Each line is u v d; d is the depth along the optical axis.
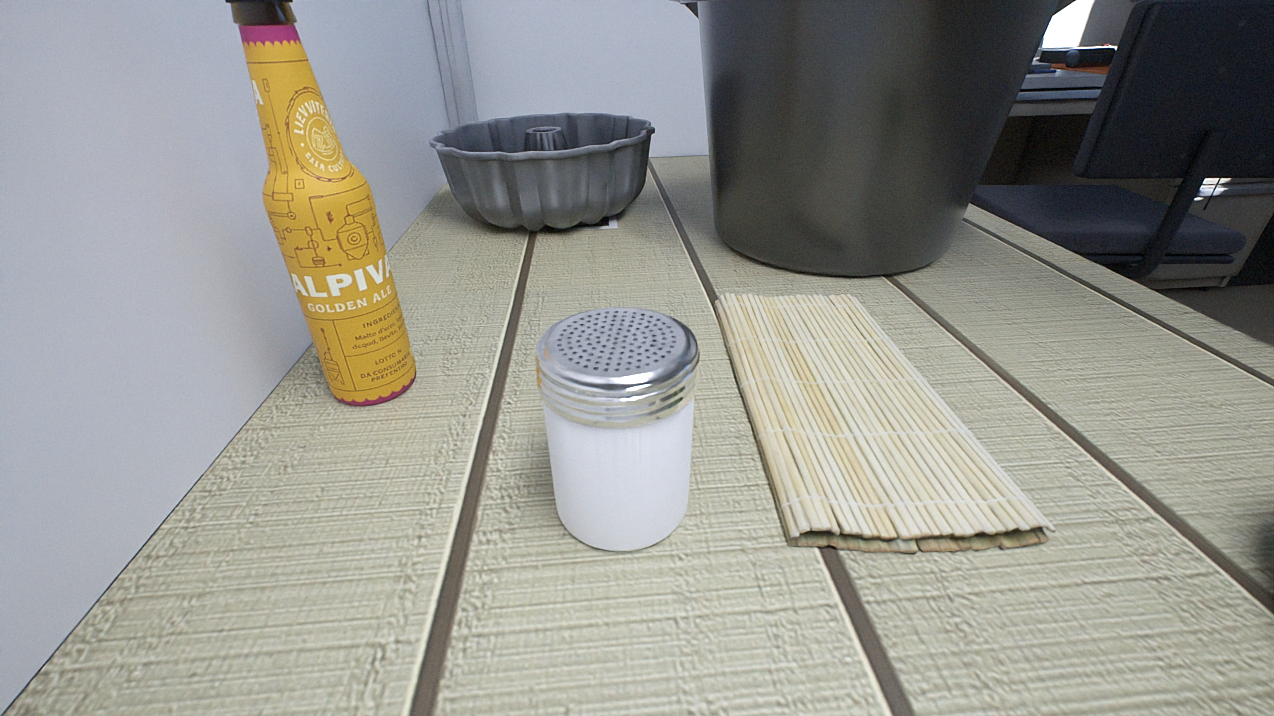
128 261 0.262
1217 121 1.094
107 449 0.245
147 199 0.275
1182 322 0.426
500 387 0.369
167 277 0.285
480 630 0.222
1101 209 1.408
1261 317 1.869
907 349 0.400
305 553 0.256
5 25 0.212
